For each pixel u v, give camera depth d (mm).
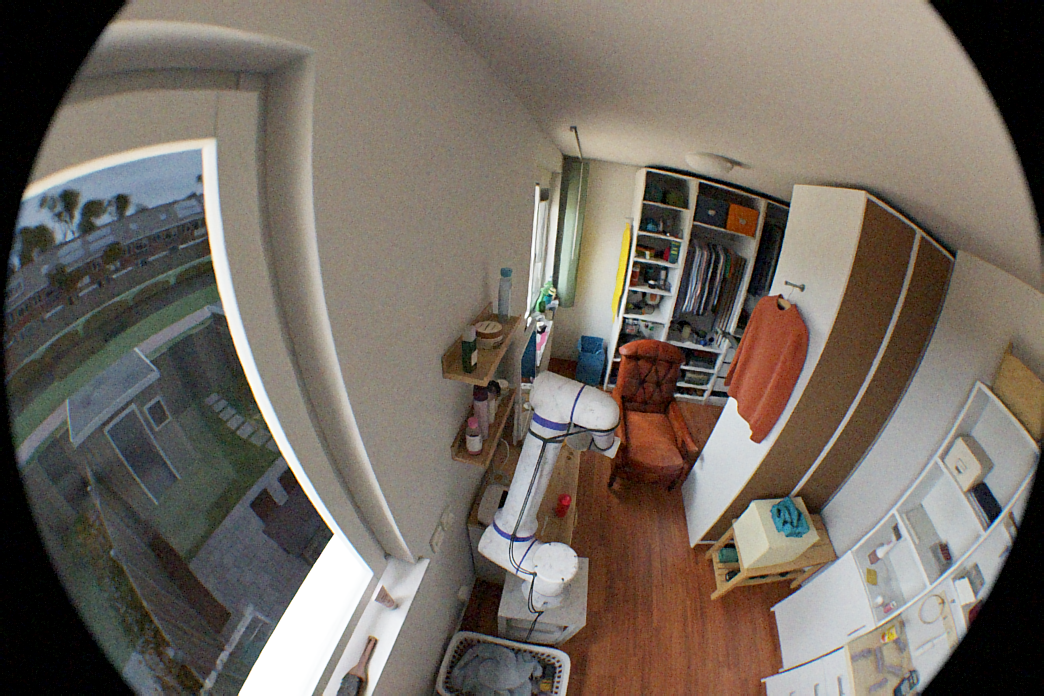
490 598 1459
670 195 2468
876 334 873
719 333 3006
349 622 464
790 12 165
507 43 524
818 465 1257
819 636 656
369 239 426
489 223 990
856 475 1167
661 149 1646
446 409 871
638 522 1984
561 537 1181
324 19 183
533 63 644
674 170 2497
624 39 443
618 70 620
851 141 449
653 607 1386
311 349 403
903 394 923
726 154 1283
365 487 555
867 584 576
